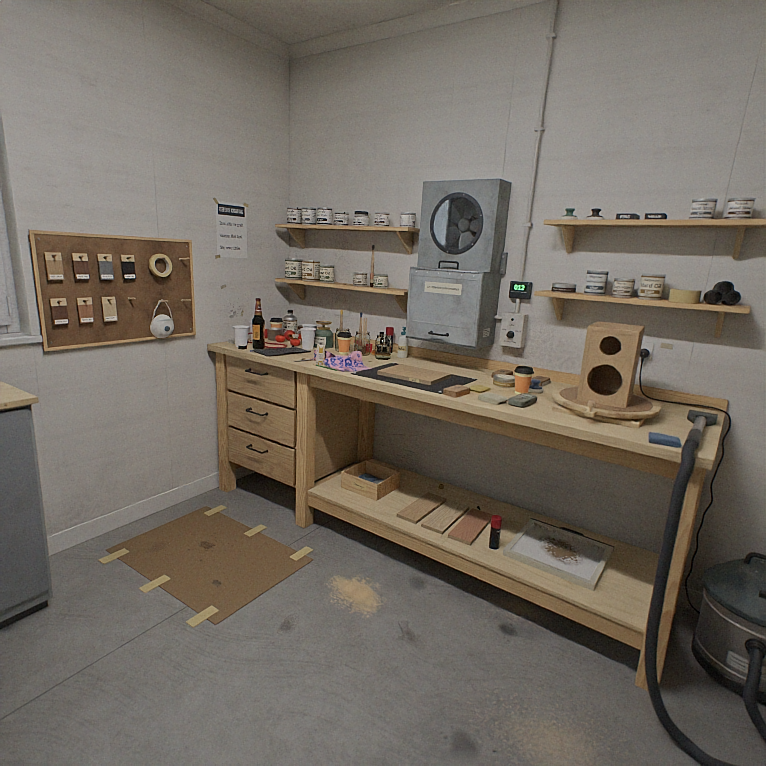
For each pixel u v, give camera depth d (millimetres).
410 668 1876
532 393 2205
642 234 2145
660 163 2068
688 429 1833
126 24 2293
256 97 2896
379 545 2632
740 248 1959
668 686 1872
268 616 2096
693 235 2046
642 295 2072
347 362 2520
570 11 2161
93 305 2362
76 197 2248
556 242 2345
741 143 1918
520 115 2341
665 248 2107
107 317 2400
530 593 2063
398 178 2754
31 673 1791
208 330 2913
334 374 2382
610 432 1755
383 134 2761
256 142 2948
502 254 2467
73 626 2004
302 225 2977
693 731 1705
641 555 2281
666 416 1975
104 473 2576
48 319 2225
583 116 2196
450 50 2475
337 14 2547
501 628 2099
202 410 2981
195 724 1627
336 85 2878
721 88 1925
